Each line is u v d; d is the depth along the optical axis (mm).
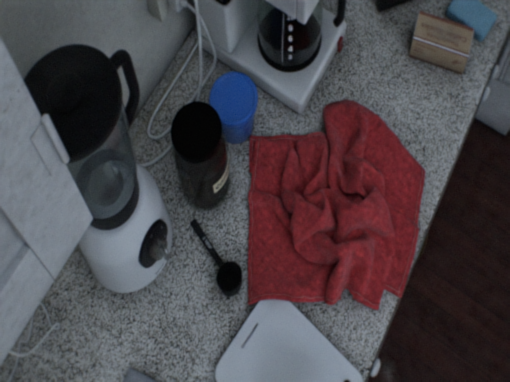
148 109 1221
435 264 2056
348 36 1275
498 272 2039
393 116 1197
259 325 1027
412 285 2031
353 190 1072
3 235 481
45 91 790
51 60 810
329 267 1063
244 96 1137
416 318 1988
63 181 515
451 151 1164
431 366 1927
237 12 1163
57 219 528
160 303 1066
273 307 1038
